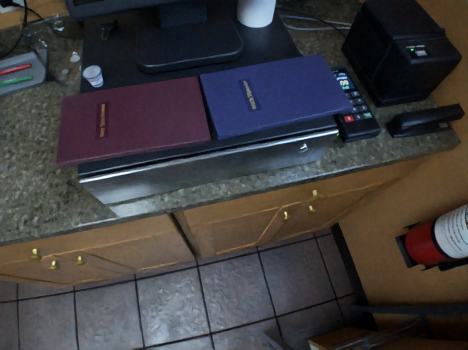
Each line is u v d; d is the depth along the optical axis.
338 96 0.443
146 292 1.243
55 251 0.604
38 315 1.175
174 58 0.463
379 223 0.981
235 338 1.162
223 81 0.454
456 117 0.521
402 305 0.873
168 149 0.408
